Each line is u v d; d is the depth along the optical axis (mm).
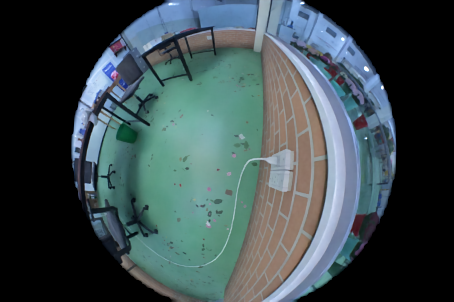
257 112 835
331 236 51
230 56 1276
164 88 1022
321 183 124
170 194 628
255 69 1091
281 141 375
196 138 764
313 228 93
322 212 93
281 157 283
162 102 921
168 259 360
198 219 579
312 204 129
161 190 633
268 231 261
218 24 2344
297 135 252
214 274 347
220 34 1104
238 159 715
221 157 720
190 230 541
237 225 571
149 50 317
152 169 683
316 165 152
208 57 1297
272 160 305
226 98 886
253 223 465
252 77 1012
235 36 1163
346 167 84
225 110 840
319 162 144
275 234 209
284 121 360
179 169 691
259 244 272
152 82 1168
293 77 254
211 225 567
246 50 1445
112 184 564
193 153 729
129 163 688
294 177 233
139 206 553
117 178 610
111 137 826
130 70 348
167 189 639
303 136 219
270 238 223
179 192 638
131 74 407
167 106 890
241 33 1053
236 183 667
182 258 406
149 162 701
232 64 1140
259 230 343
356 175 56
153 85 1113
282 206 247
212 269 382
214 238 529
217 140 758
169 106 888
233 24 2370
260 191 529
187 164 703
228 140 757
